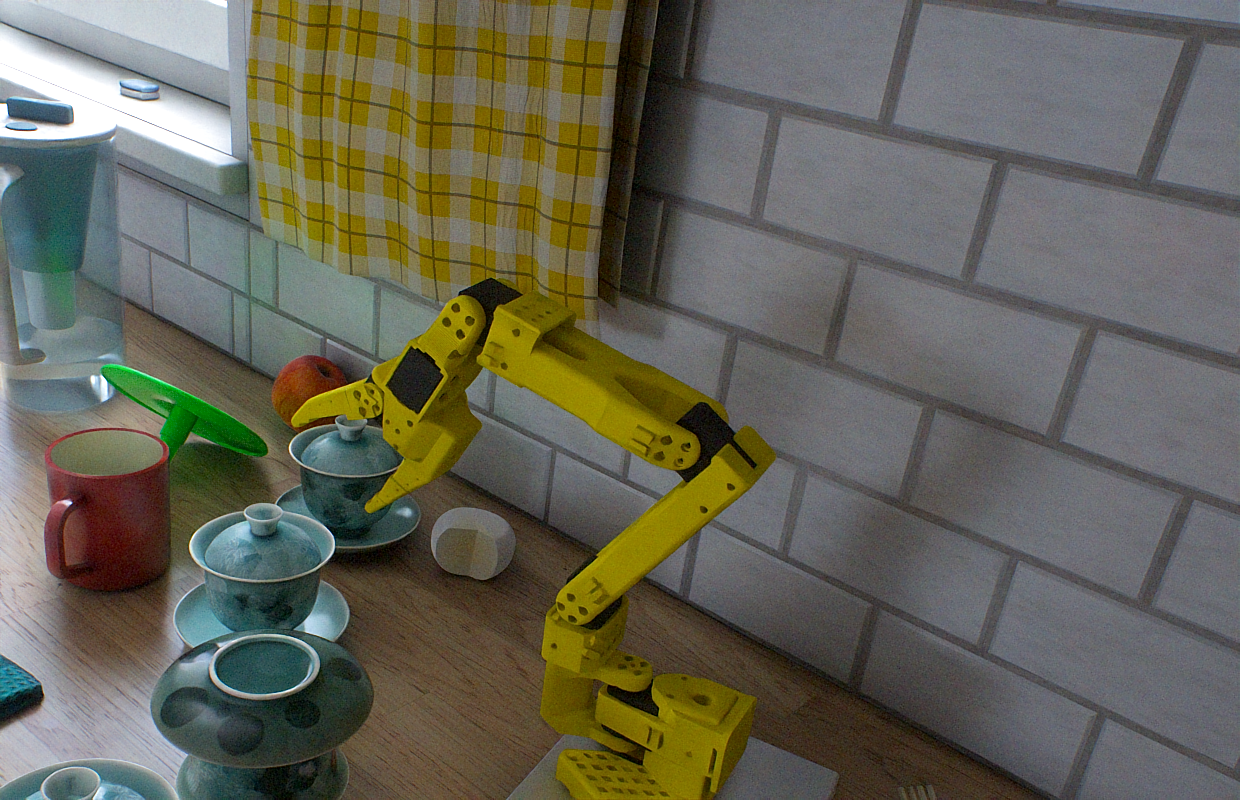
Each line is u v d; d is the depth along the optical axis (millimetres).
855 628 852
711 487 618
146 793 612
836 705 858
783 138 786
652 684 719
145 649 834
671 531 636
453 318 649
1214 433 665
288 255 1177
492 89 853
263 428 1157
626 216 844
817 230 787
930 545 795
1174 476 684
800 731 827
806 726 833
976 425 752
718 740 676
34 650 821
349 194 968
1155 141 648
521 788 721
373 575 946
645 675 707
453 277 930
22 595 876
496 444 1051
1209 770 719
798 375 826
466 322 647
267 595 796
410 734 781
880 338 778
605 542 994
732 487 617
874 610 840
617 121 832
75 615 861
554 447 1007
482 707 813
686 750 689
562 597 679
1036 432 728
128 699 786
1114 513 711
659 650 895
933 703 827
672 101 834
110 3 1451
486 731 792
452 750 772
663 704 695
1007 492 750
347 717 649
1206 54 621
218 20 1324
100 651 827
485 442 1060
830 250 787
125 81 1372
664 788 707
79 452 903
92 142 1050
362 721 657
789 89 774
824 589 860
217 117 1340
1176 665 712
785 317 820
